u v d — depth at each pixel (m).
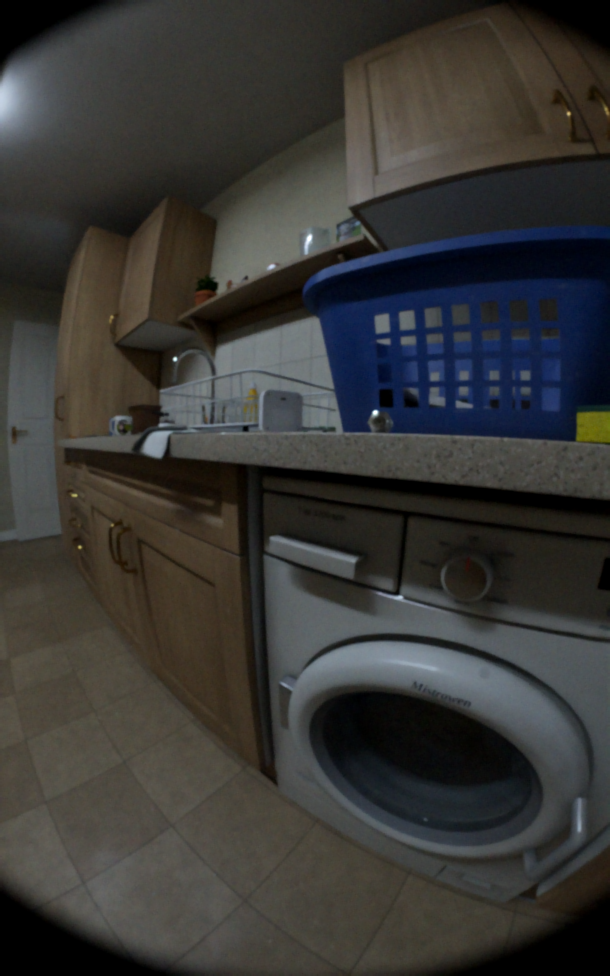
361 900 0.263
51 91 0.401
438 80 0.341
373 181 0.492
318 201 0.930
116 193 1.118
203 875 0.298
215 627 0.509
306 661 0.417
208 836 0.393
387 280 0.337
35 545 1.951
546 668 0.224
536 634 0.232
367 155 0.486
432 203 0.489
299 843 0.400
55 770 0.441
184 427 0.565
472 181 0.400
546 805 0.170
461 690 0.238
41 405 2.052
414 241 0.643
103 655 0.969
